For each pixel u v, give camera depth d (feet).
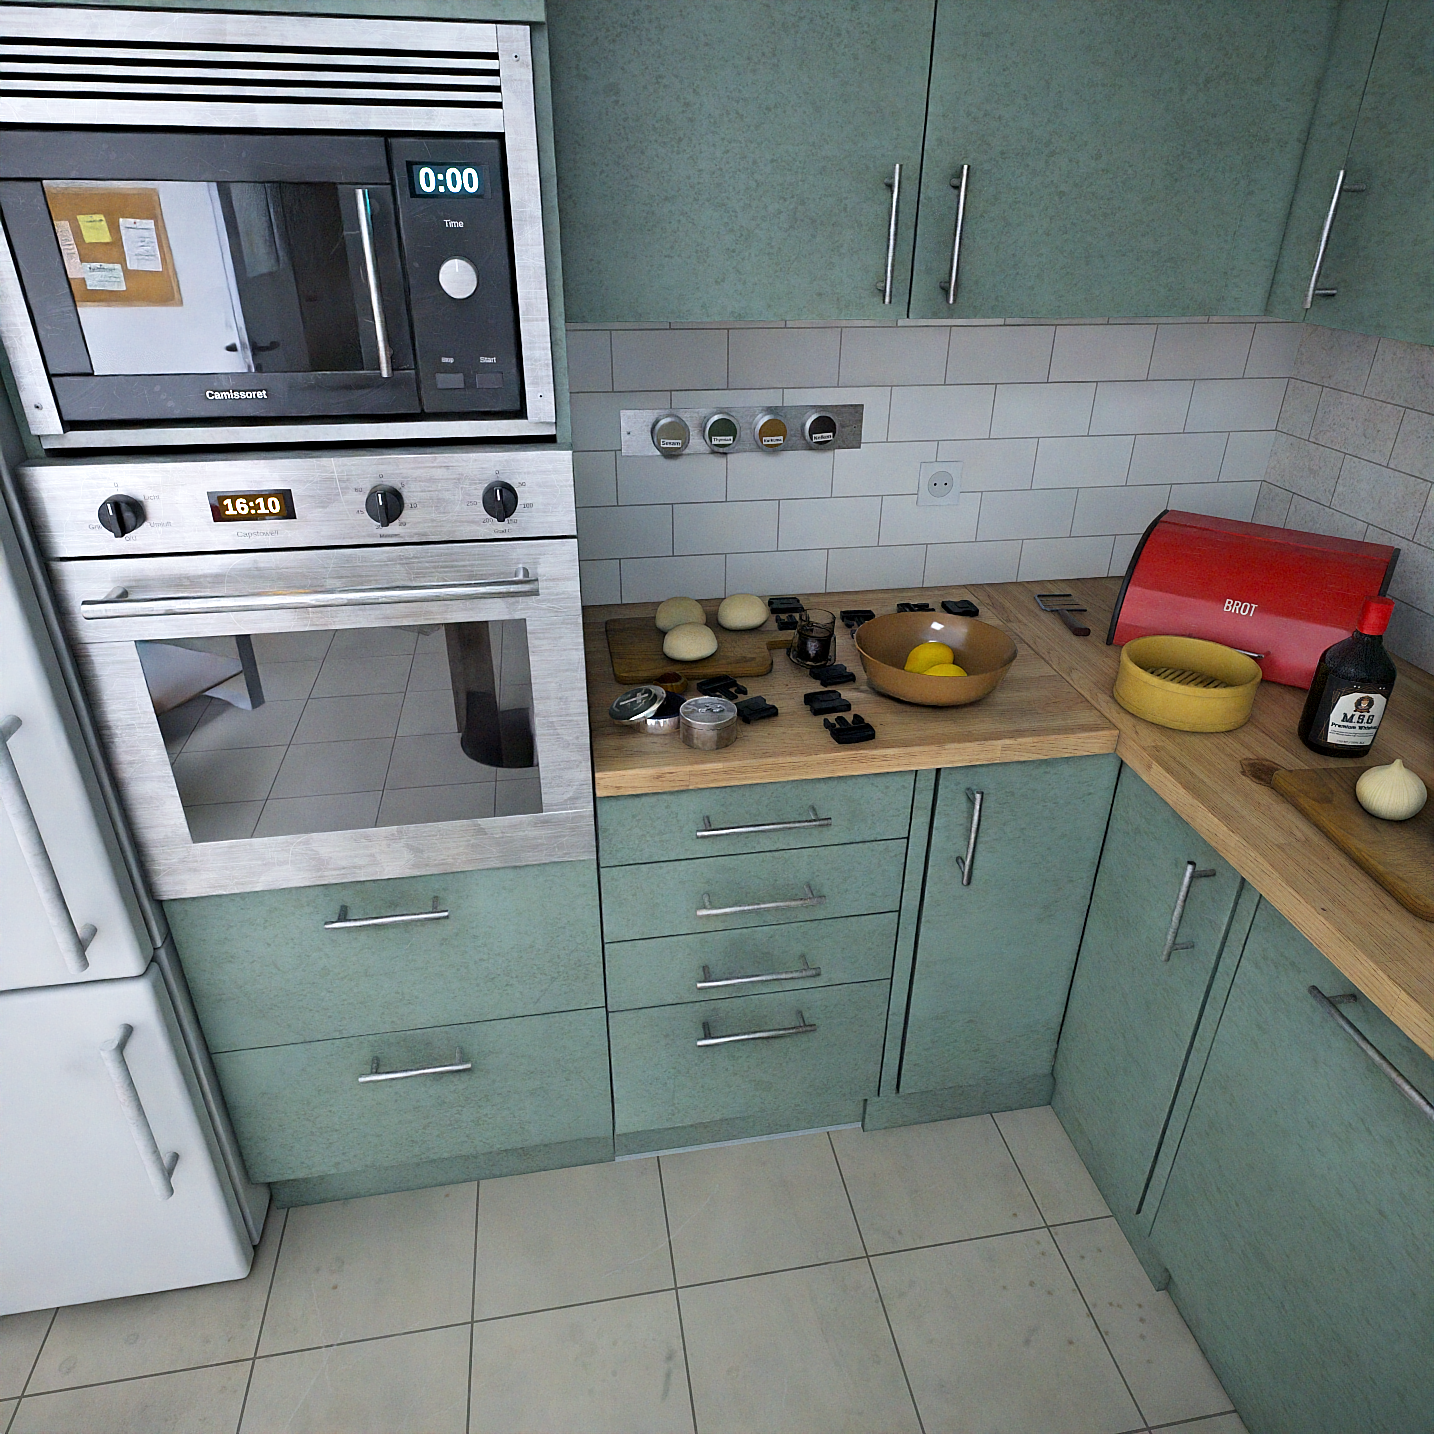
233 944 4.706
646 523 6.057
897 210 4.338
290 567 3.868
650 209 4.295
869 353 5.820
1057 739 4.847
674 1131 6.143
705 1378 5.061
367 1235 5.723
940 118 4.329
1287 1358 4.221
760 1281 5.510
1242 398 6.363
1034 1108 6.562
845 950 5.408
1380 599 4.443
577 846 4.700
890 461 6.146
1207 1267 4.733
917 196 4.459
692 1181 6.055
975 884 5.352
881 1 4.091
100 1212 4.935
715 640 5.405
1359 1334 3.807
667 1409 4.931
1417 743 4.807
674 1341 5.220
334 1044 5.089
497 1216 5.837
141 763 4.131
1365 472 5.828
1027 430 6.209
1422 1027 3.256
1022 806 5.160
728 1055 5.621
